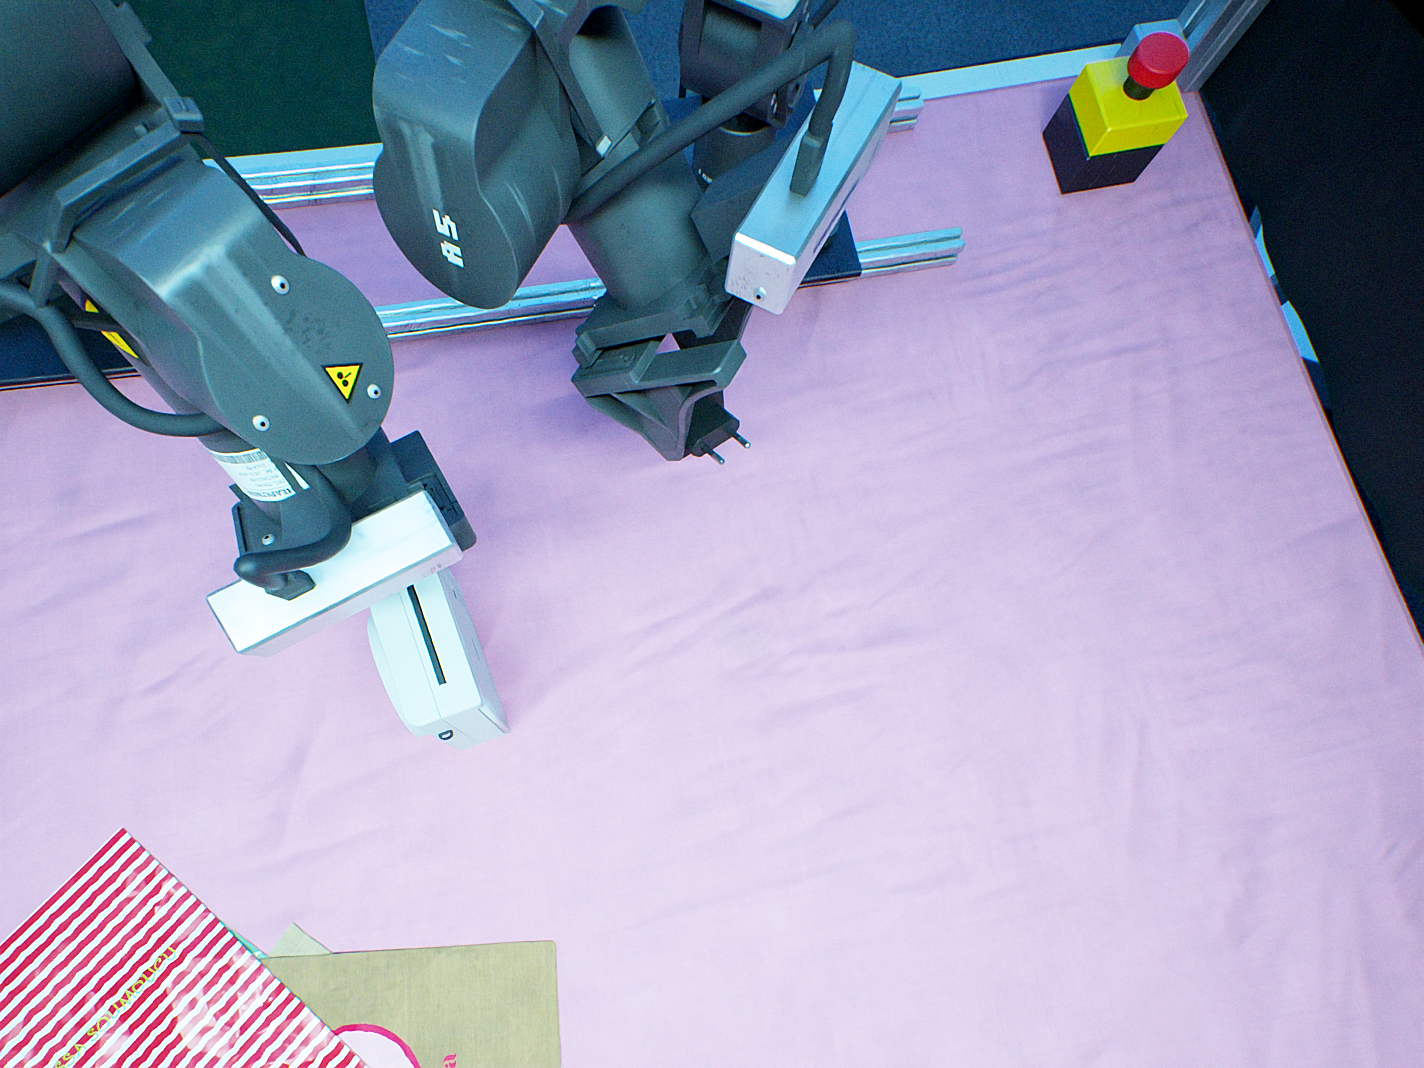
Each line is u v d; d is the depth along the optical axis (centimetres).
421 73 19.8
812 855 48.3
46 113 18.5
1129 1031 46.7
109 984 45.3
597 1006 46.0
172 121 16.6
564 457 53.7
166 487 52.2
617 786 48.8
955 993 46.8
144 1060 44.3
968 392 55.9
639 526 52.7
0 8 16.7
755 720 50.1
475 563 51.8
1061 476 54.6
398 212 23.6
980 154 60.4
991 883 48.3
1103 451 55.2
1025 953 47.5
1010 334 57.0
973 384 56.0
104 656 49.6
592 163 25.9
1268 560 53.7
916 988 46.8
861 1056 45.9
